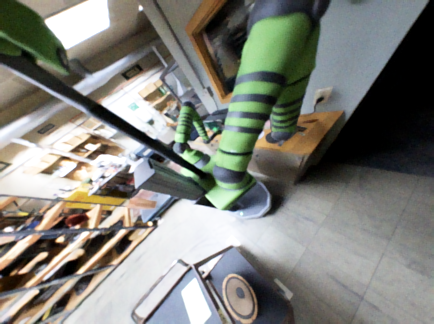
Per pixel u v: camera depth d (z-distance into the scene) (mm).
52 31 179
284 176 1068
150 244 1637
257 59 157
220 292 858
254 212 1020
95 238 1544
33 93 1727
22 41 160
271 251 957
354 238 792
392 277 640
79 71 1746
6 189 1990
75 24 1255
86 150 2320
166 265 1320
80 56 1696
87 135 2173
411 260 645
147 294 520
